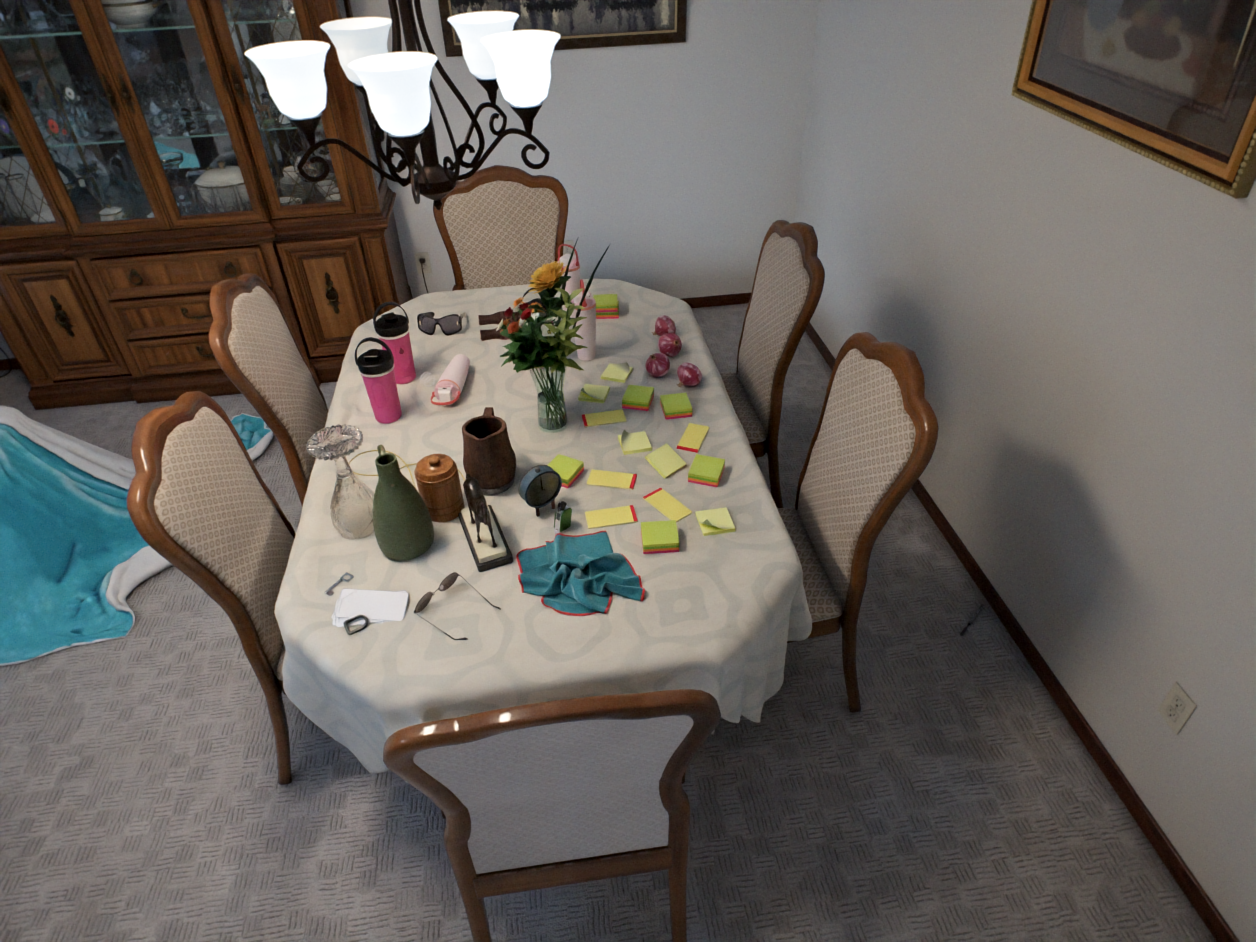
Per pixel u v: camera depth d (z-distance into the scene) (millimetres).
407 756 1165
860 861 1998
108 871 2035
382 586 1740
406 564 1791
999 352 2457
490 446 1882
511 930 1895
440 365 2482
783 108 3822
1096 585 2126
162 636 2649
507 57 1493
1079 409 2119
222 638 2634
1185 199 1711
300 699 1766
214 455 1863
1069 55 1997
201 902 1968
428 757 1195
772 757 2231
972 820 2072
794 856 2012
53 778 2248
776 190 4065
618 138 3804
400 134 1434
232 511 1862
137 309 3541
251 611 1859
